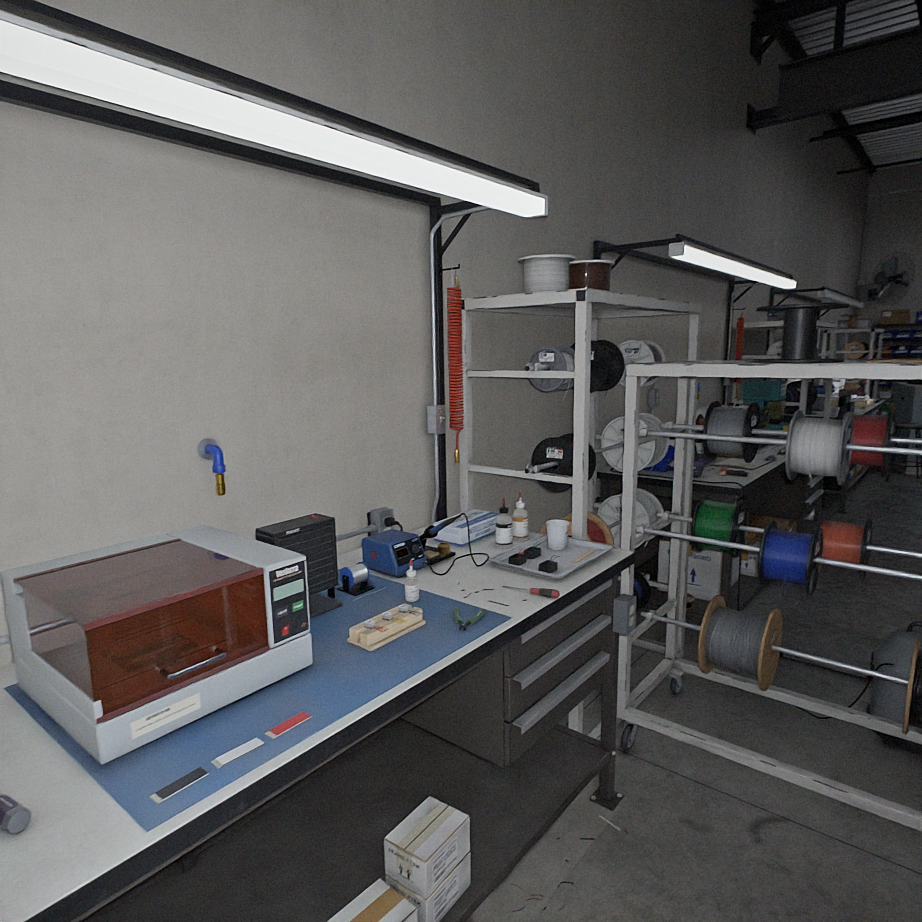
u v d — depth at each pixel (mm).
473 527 2170
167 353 1616
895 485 7018
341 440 2094
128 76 1039
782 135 5823
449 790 1967
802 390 4917
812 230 7170
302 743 1070
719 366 2028
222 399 1747
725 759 2403
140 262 1542
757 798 2193
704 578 3397
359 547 2206
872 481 7243
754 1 4724
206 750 1052
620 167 3424
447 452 2528
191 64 1142
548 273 2281
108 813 913
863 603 3831
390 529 1995
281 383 1891
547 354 2307
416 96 2200
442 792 1959
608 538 2618
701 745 2260
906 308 9716
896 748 2452
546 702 1720
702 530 2448
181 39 1564
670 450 3449
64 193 1402
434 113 2277
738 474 3216
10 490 1380
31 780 987
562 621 1785
